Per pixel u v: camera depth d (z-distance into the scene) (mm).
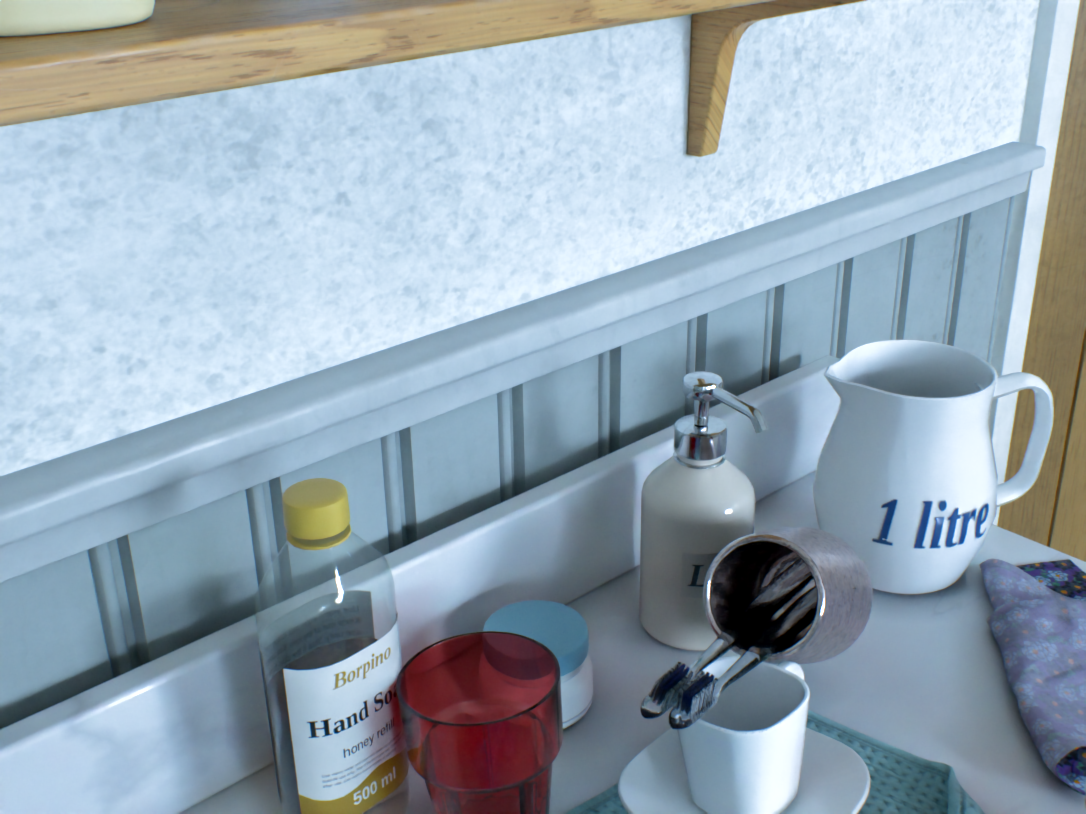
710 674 671
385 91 693
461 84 727
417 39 492
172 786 668
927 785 688
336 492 588
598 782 697
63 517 602
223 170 641
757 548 753
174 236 634
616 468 844
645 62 824
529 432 836
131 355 638
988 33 1101
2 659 625
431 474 786
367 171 701
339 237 702
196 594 693
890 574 842
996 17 1102
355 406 703
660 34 825
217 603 704
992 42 1110
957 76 1088
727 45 830
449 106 726
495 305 799
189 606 692
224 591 705
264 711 696
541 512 804
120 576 665
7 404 601
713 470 770
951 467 808
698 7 594
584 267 844
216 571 697
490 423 808
